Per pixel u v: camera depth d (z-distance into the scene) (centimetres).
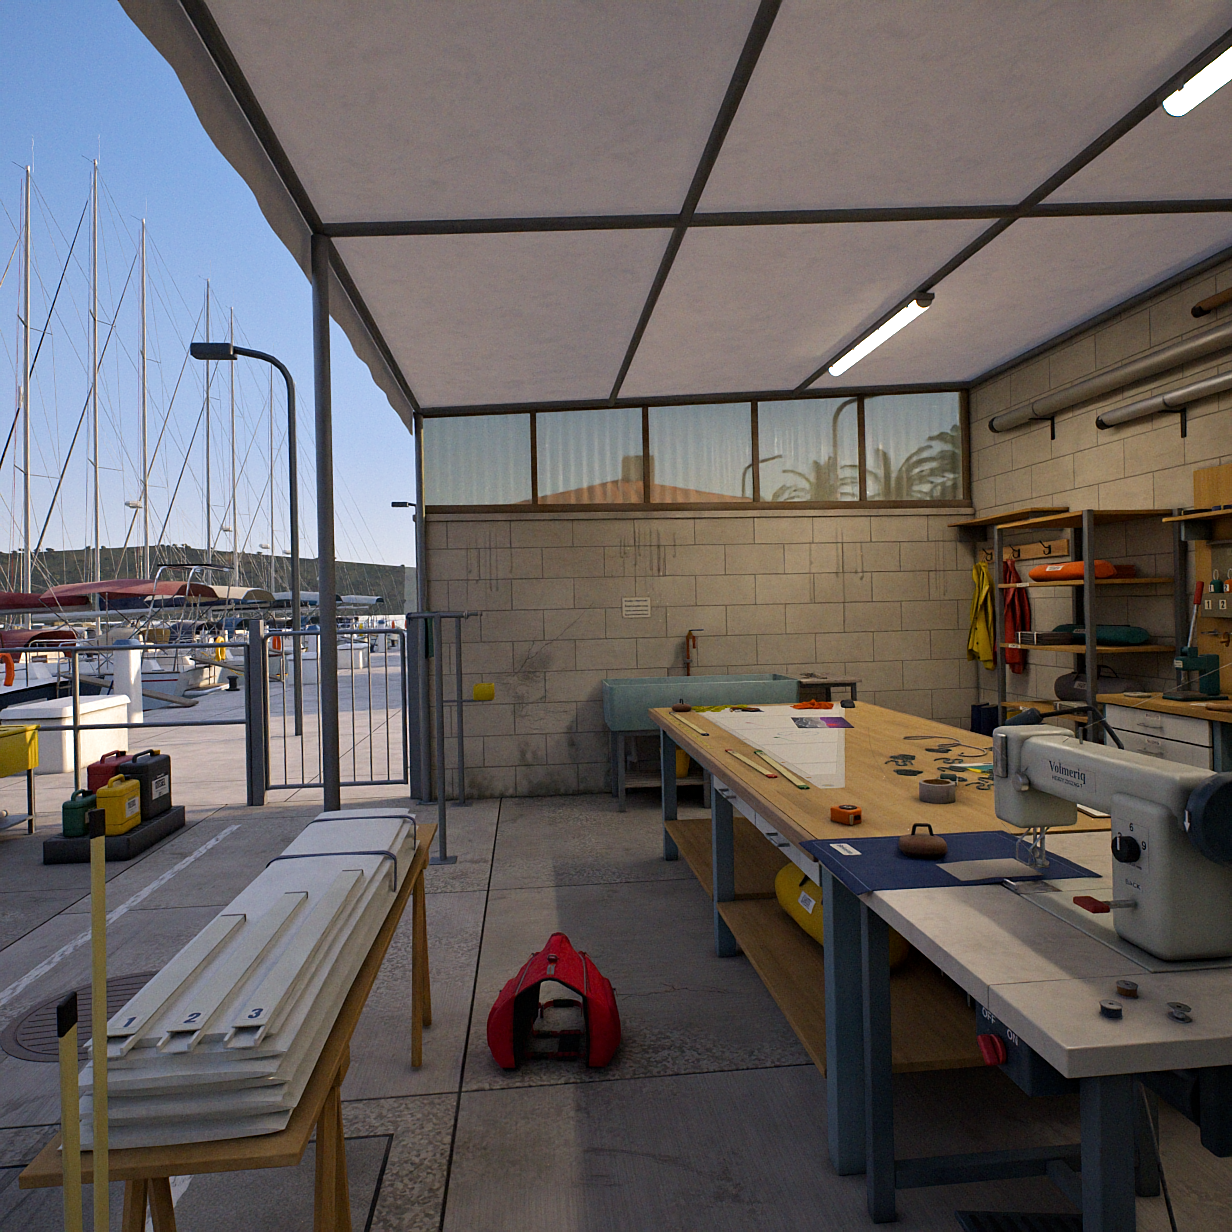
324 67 226.1
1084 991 119.3
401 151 269.4
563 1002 289.3
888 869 175.2
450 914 380.4
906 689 645.9
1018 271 415.7
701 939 345.3
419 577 602.1
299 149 266.4
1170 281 442.8
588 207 319.7
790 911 298.6
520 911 382.2
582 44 223.2
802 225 348.0
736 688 566.5
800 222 334.2
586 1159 209.2
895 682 645.0
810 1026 229.0
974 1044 217.8
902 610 645.8
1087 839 193.9
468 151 271.5
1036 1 218.3
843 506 644.4
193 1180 204.7
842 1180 199.4
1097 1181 110.5
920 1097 232.0
